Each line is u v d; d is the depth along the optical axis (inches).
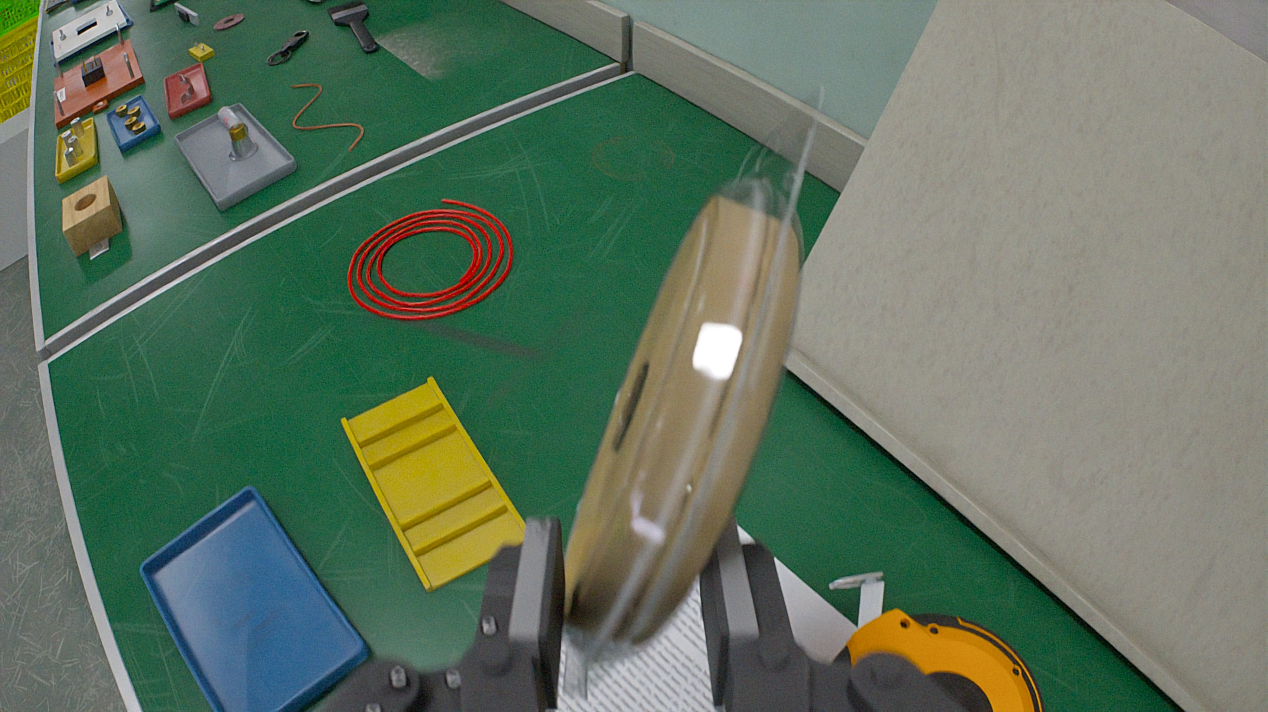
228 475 17.58
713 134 28.27
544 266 23.04
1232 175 12.36
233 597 15.20
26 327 59.84
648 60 30.47
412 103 29.67
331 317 21.41
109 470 17.29
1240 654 12.72
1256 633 12.46
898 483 18.26
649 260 23.35
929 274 17.63
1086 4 13.90
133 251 23.44
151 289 22.68
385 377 19.99
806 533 17.32
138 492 16.94
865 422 18.72
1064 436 15.74
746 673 4.53
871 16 21.69
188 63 34.04
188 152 27.49
